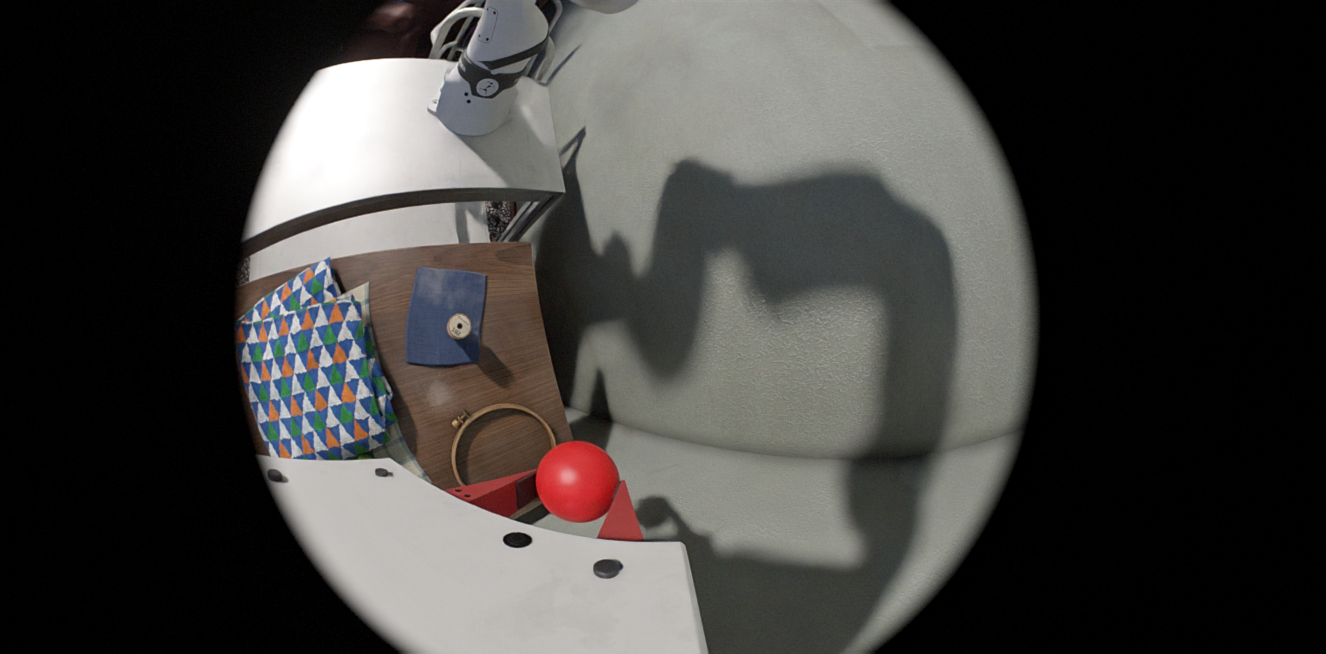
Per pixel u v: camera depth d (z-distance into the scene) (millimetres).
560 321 819
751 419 411
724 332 427
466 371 260
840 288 274
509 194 361
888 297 218
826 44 124
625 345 613
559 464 124
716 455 446
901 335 206
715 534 245
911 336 193
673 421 548
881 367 235
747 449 422
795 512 228
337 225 264
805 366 331
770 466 356
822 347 307
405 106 150
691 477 396
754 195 338
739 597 128
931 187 116
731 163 348
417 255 213
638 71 407
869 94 128
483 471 247
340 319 114
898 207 174
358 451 106
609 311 632
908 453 181
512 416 302
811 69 177
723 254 401
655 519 304
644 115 437
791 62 194
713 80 308
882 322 230
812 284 305
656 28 322
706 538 242
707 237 415
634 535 68
